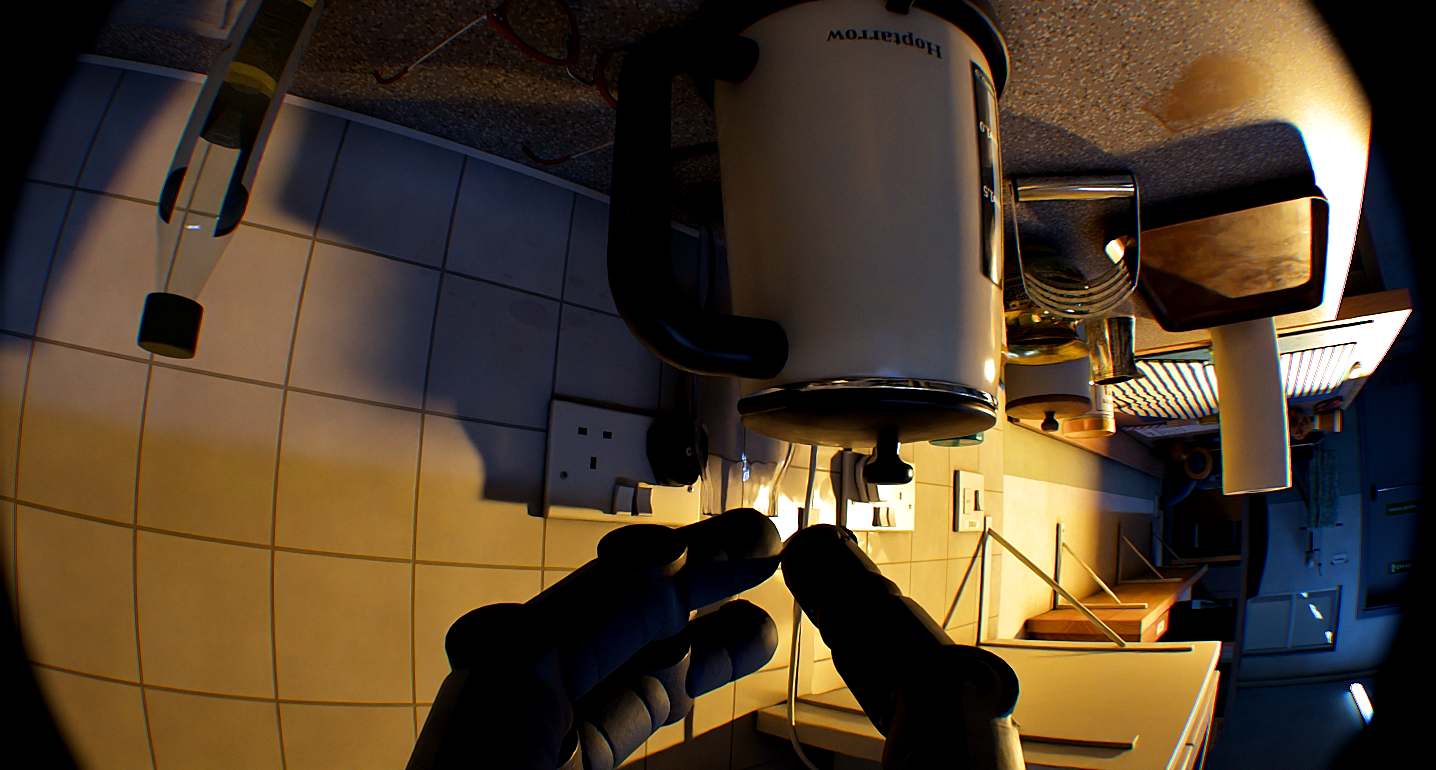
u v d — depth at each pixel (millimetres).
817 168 259
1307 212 376
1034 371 649
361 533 382
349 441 384
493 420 457
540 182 500
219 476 319
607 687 113
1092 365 772
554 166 491
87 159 249
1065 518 1261
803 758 547
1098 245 549
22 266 216
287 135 359
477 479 444
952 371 249
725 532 124
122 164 270
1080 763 367
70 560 235
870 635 110
